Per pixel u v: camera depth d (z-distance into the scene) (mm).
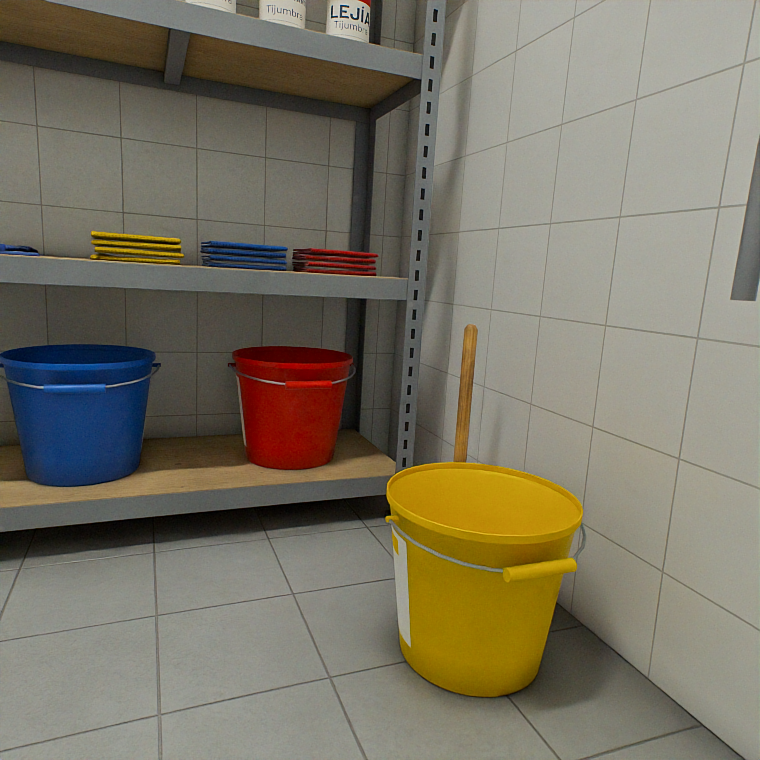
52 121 1188
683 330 723
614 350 826
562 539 693
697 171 704
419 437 1413
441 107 1294
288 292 1057
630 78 799
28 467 1058
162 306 1323
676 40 732
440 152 1300
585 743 667
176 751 624
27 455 1049
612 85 829
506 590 681
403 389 1175
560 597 941
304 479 1148
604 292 843
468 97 1188
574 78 900
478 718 692
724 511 676
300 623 852
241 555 1040
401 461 1203
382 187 1459
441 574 693
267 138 1340
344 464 1250
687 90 717
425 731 668
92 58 1186
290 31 980
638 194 786
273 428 1169
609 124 834
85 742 630
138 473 1131
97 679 722
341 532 1153
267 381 1126
